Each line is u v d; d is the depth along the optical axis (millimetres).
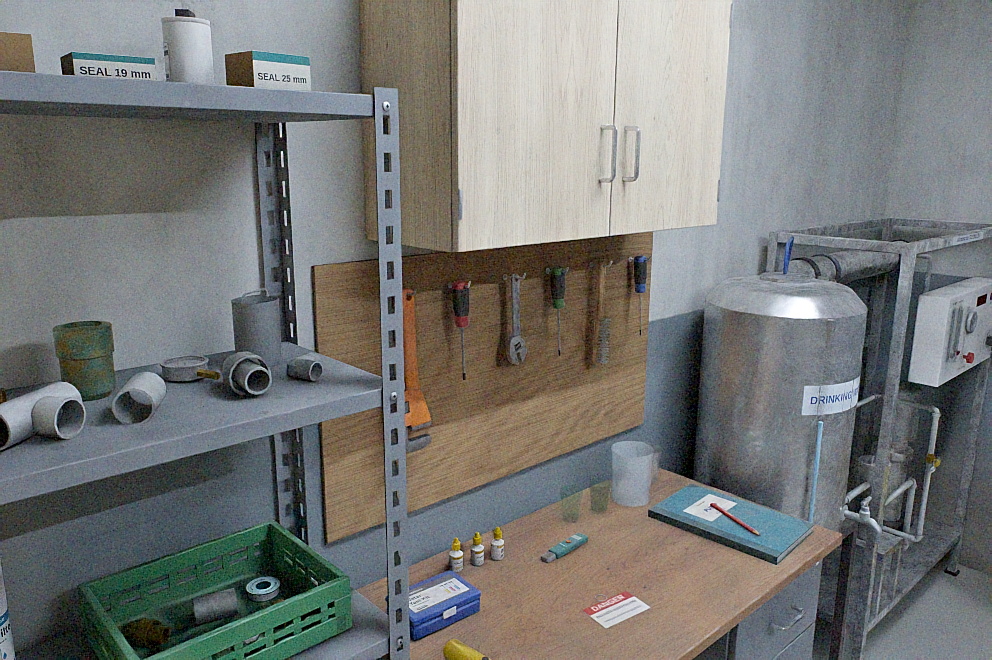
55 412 882
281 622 1113
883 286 3136
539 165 1372
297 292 1395
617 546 1759
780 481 2044
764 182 2473
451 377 1672
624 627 1459
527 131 1337
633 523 1869
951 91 2948
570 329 1918
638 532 1825
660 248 2143
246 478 1388
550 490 1991
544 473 1963
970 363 2625
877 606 2483
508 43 1274
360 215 1458
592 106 1441
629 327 2086
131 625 1156
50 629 1200
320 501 1506
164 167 1199
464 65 1219
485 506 1833
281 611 1109
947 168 2997
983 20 2838
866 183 3016
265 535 1353
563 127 1397
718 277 2379
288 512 1461
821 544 1775
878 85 2938
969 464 2995
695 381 2391
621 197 1546
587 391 2008
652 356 2206
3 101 753
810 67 2552
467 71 1225
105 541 1235
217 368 1203
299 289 1396
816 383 1979
